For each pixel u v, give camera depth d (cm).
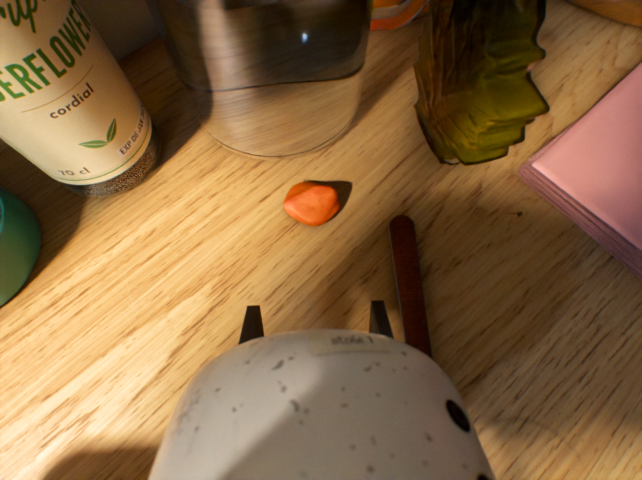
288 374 7.4
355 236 21.0
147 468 16.6
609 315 19.4
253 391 7.3
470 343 18.8
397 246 19.4
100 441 17.0
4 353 18.4
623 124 22.0
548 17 28.0
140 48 26.3
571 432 17.3
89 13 23.0
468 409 17.6
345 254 20.6
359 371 7.5
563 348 18.8
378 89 25.1
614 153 21.2
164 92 24.8
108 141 18.1
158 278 19.9
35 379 18.0
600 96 25.1
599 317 19.4
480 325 19.2
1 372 18.1
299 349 8.1
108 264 20.2
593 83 25.5
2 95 13.8
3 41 12.4
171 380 18.0
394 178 22.5
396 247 19.4
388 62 26.1
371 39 26.9
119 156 19.2
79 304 19.4
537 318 19.3
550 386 18.1
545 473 16.7
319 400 6.9
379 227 21.2
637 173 20.7
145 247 20.6
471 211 21.7
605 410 17.7
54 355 18.4
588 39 27.1
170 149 23.1
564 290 19.9
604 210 19.8
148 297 19.5
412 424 6.7
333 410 6.7
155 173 22.4
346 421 6.5
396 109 24.5
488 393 17.9
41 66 13.7
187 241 20.8
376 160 22.9
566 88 25.3
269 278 20.0
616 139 21.6
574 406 17.7
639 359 18.6
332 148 23.2
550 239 21.0
